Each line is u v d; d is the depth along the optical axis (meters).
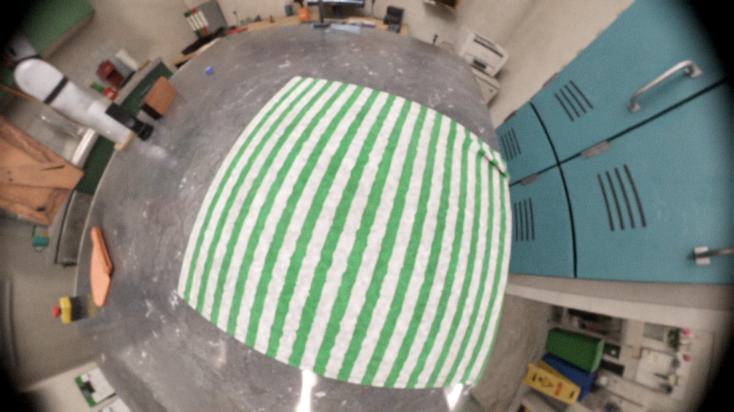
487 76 0.690
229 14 0.590
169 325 0.109
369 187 0.184
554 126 0.202
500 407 0.638
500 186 0.207
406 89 0.249
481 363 0.131
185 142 0.186
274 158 0.185
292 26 0.346
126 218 0.133
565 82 0.140
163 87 0.178
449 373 0.131
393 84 0.250
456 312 0.154
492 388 0.730
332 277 0.156
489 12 0.431
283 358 0.125
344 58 0.269
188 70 0.264
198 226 0.152
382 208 0.179
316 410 0.109
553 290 0.326
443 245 0.174
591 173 0.123
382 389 0.126
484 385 0.748
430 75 0.279
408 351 0.139
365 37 0.322
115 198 0.135
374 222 0.175
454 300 0.158
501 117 0.773
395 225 0.176
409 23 0.746
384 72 0.261
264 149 0.187
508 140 0.379
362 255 0.165
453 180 0.199
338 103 0.218
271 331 0.133
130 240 0.126
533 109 0.264
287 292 0.148
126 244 0.122
